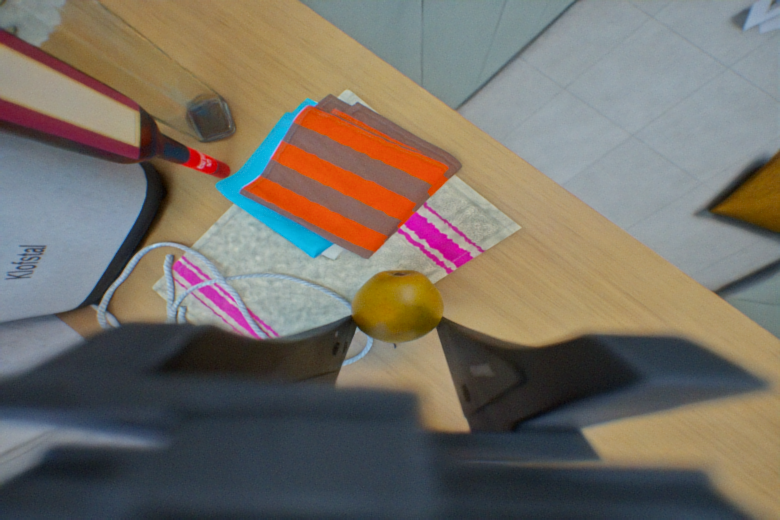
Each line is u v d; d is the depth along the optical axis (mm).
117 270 194
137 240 185
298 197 143
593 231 133
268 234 167
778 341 127
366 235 143
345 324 108
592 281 138
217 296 186
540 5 622
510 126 901
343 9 319
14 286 149
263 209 148
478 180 138
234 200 148
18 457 154
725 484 146
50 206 130
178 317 192
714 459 145
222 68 154
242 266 176
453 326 99
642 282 133
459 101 805
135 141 108
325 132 134
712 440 143
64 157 125
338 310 169
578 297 141
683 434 145
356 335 174
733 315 128
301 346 63
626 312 138
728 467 144
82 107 90
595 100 838
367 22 356
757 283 824
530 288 145
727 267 862
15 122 78
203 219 179
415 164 129
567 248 137
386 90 138
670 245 881
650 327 137
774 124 764
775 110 757
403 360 171
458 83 695
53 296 173
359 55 137
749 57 744
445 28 471
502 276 147
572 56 825
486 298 151
